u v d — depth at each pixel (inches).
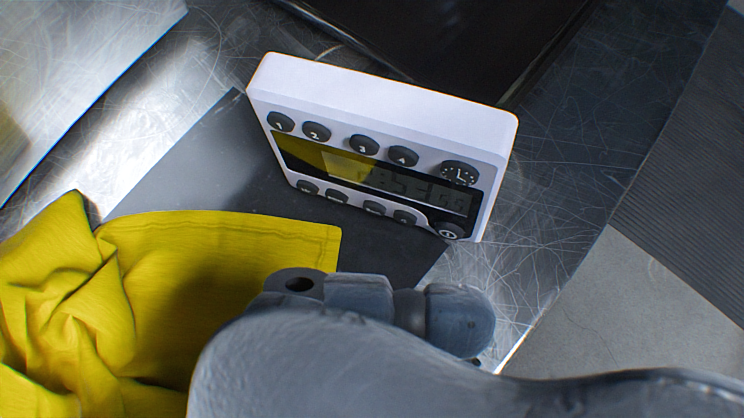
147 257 10.74
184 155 12.02
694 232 41.84
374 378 2.34
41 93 10.72
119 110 12.79
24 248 9.96
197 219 11.30
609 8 12.88
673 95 11.72
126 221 11.43
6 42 9.16
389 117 7.68
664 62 12.11
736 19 50.70
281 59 8.24
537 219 10.82
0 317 9.73
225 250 10.99
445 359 2.51
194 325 10.41
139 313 10.59
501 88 11.84
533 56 12.13
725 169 43.91
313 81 8.03
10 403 8.67
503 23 12.58
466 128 7.51
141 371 9.52
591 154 11.29
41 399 8.35
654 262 41.43
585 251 10.50
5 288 9.22
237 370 2.60
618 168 11.11
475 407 2.19
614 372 2.18
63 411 8.59
